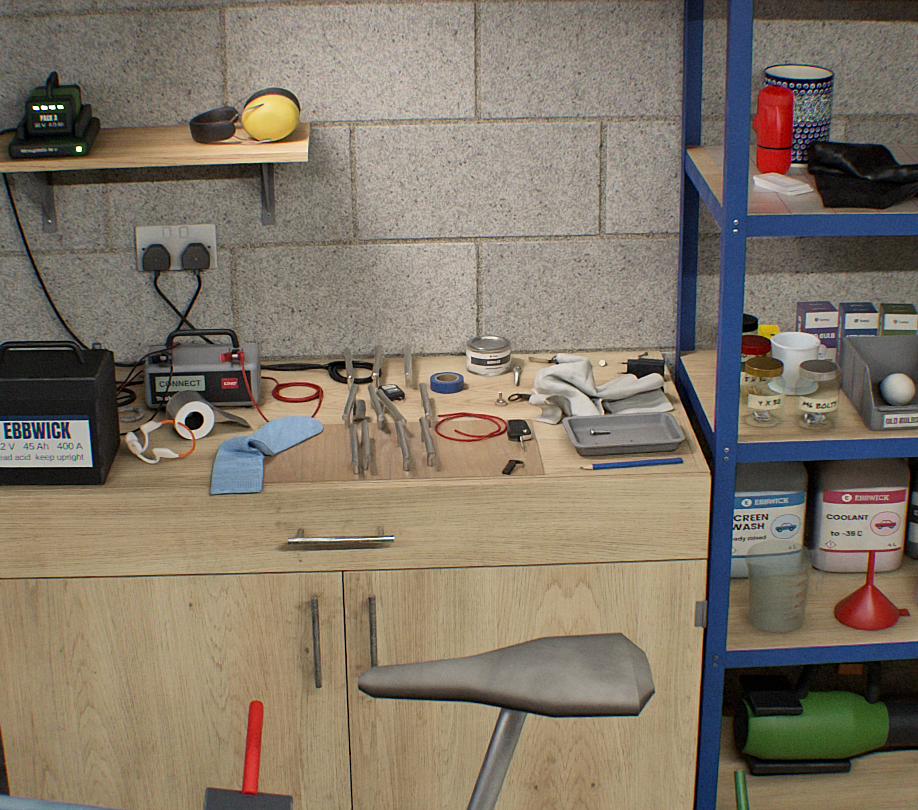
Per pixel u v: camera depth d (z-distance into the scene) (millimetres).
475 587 3270
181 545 3217
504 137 3581
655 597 3293
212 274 3653
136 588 3243
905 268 3711
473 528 3229
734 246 3205
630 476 3219
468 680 1925
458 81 3539
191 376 3468
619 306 3715
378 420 3398
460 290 3687
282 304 3683
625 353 3738
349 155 3581
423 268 3668
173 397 3392
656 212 3649
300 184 3597
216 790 2012
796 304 3729
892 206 3230
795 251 3689
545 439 3361
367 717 3354
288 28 3488
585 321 3723
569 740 3390
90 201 3590
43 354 3228
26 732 3338
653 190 3633
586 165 3609
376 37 3502
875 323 3603
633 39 3524
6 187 3548
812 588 3702
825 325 3612
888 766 3807
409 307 3696
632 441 3285
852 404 3479
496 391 3566
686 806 3455
